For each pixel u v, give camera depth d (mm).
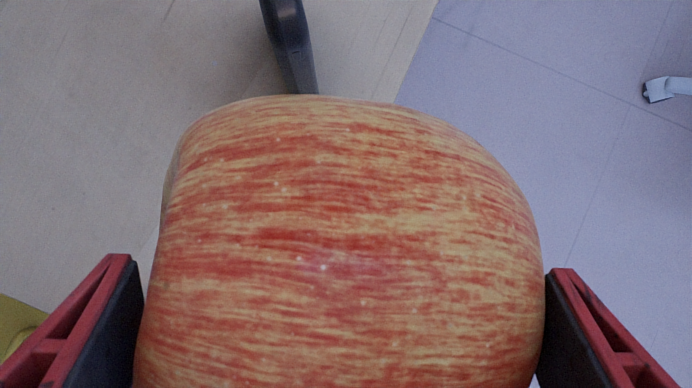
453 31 1373
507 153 1358
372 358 75
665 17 1387
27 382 74
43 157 338
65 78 341
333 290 73
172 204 80
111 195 337
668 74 1379
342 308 73
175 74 343
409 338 76
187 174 82
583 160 1361
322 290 73
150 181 338
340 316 73
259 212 76
